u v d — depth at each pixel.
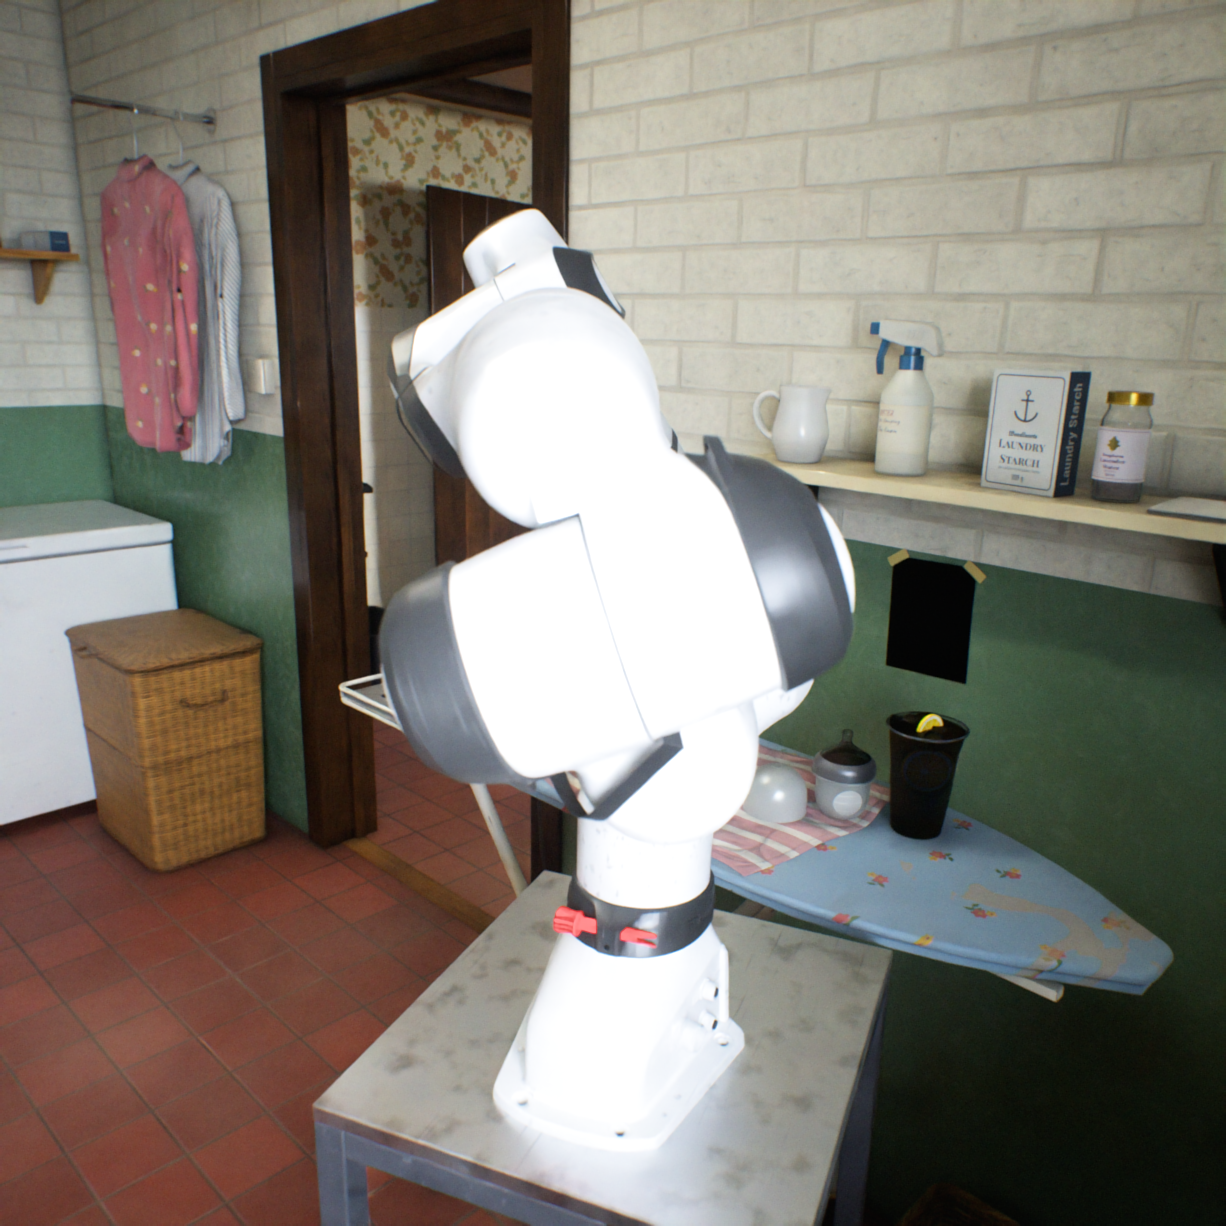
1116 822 1.379
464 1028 0.885
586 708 0.441
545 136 1.860
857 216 1.480
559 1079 0.784
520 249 0.790
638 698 0.443
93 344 3.470
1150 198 1.218
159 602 3.151
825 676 1.663
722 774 0.520
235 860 2.890
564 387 0.459
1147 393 1.170
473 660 0.438
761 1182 0.734
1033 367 1.347
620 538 0.445
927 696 1.542
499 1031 0.882
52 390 3.411
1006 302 1.356
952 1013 1.612
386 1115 0.785
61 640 2.973
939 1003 1.625
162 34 2.783
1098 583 1.339
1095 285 1.277
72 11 3.142
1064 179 1.279
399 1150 0.771
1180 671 1.290
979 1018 1.580
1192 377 1.221
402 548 4.522
